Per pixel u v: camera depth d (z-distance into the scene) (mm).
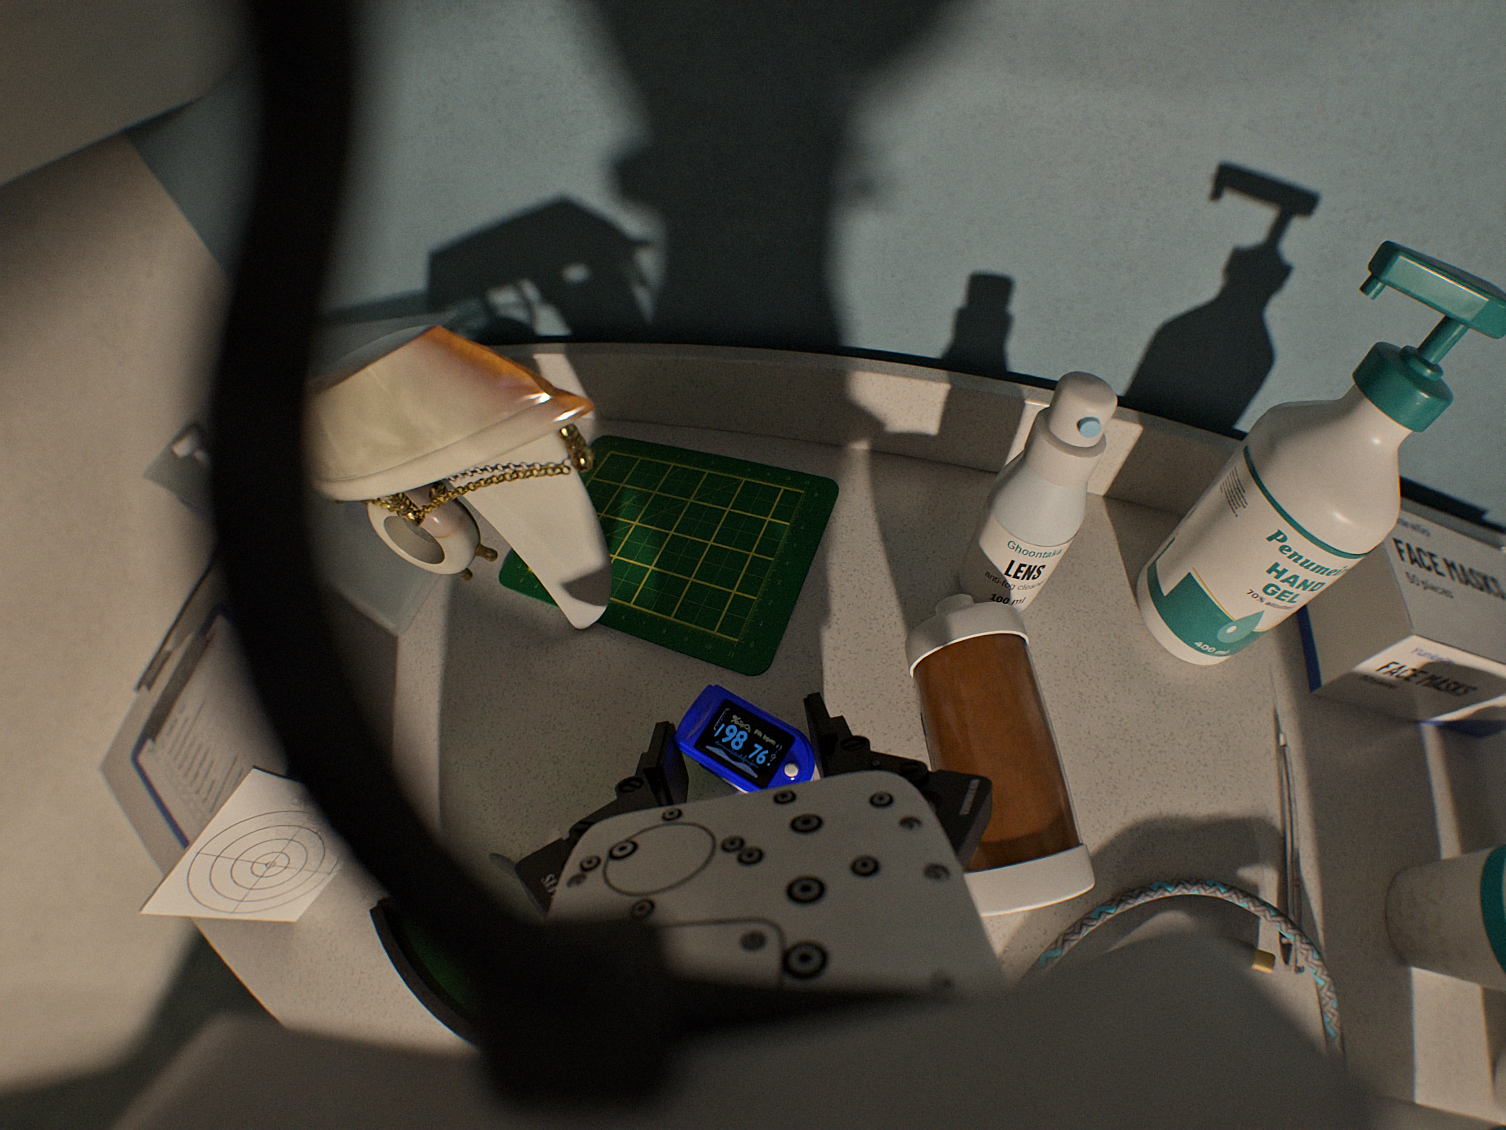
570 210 247
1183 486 250
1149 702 213
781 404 304
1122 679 221
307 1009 157
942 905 84
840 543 281
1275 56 90
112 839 272
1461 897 96
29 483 201
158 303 269
